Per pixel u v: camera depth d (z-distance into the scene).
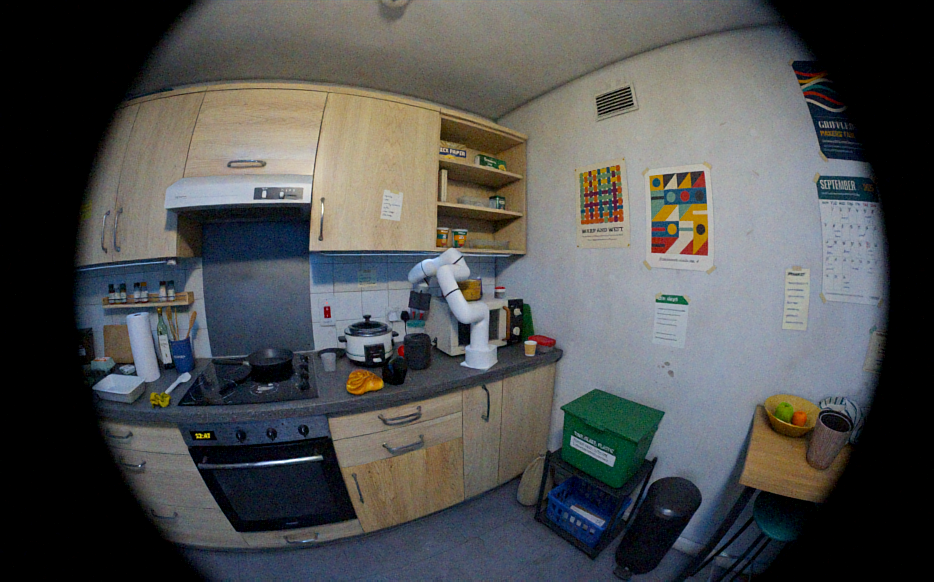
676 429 0.890
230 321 1.005
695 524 0.687
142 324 0.529
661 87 0.841
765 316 0.624
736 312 0.724
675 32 0.639
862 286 0.270
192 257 0.824
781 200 0.539
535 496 1.233
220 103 0.628
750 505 0.502
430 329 1.482
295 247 1.188
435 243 1.307
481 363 1.185
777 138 0.493
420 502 1.049
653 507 0.684
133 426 0.328
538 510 1.127
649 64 0.849
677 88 0.781
